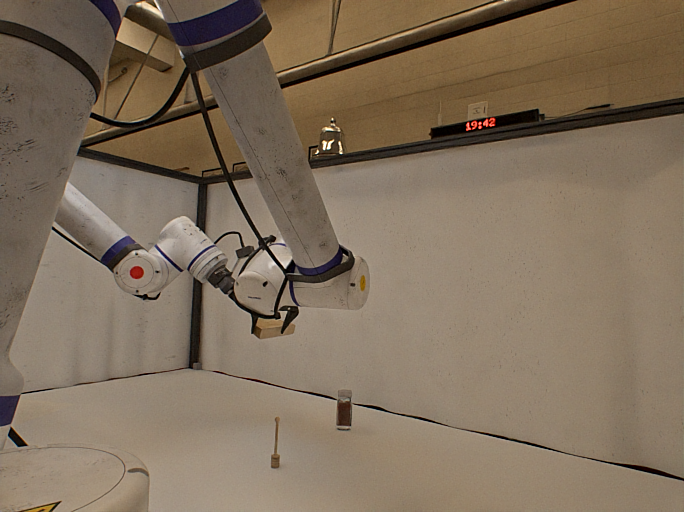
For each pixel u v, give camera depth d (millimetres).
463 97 5727
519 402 1255
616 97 4732
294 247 744
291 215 692
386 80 6422
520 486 958
